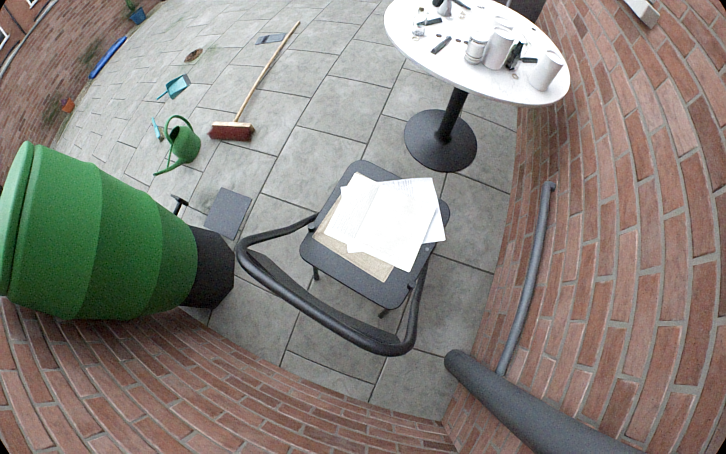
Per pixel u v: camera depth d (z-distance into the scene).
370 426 0.786
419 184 0.784
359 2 1.774
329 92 1.456
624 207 0.410
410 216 0.755
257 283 1.171
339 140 1.357
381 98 1.428
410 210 0.760
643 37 0.260
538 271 0.762
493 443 0.538
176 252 0.736
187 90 1.574
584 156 0.624
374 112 1.400
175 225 0.779
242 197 1.288
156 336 0.728
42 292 0.235
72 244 0.321
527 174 1.075
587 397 0.323
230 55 1.649
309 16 1.735
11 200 0.145
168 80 1.651
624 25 0.328
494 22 0.506
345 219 0.761
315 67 1.529
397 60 1.520
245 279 1.178
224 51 1.676
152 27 2.141
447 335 1.075
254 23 1.771
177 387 0.529
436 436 0.796
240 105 1.474
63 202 0.298
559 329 0.538
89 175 0.403
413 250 0.725
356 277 0.718
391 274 0.716
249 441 0.470
